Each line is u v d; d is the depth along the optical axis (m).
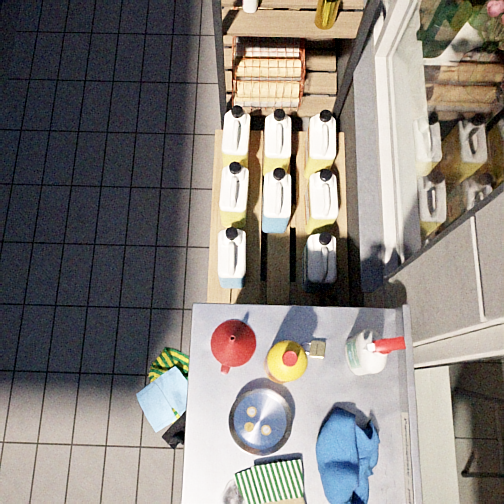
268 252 2.011
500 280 0.815
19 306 2.095
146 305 2.092
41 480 1.911
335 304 1.951
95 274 2.130
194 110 2.342
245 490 1.108
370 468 1.115
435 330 1.085
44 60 2.424
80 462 1.927
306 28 1.728
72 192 2.234
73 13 2.498
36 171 2.264
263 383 1.178
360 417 1.155
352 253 1.948
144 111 2.343
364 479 1.104
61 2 2.517
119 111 2.344
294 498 1.089
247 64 2.026
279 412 1.149
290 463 1.107
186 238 2.171
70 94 2.371
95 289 2.113
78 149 2.292
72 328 2.068
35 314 2.086
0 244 2.170
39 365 2.029
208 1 2.511
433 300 1.101
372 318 1.218
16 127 2.326
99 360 2.032
